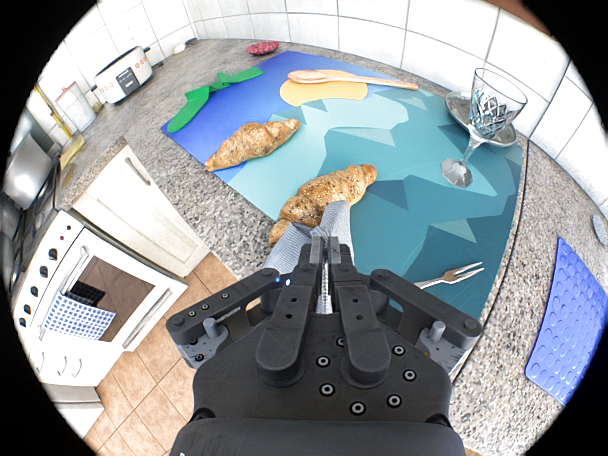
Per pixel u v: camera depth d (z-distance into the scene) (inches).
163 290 38.53
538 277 8.70
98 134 20.74
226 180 13.17
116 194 23.31
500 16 7.83
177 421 32.46
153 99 21.55
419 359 2.41
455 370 2.83
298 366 2.37
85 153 19.16
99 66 21.90
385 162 12.80
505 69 11.31
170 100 20.25
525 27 6.84
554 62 6.90
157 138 16.83
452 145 13.24
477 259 9.64
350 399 2.02
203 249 44.87
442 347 2.77
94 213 21.38
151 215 30.15
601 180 8.27
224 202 12.61
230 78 19.32
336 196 9.84
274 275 4.27
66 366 20.72
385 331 2.94
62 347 20.86
